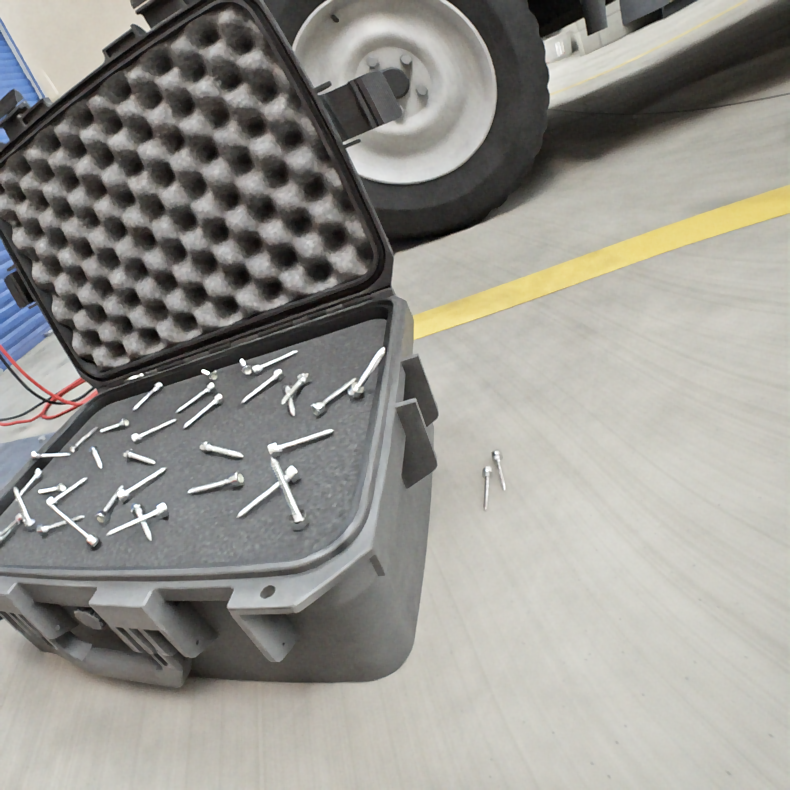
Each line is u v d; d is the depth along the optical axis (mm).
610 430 323
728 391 281
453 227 933
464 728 206
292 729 261
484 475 368
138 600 252
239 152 459
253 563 238
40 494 479
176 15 401
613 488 279
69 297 615
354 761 221
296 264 496
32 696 383
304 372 406
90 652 342
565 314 494
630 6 3142
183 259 542
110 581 279
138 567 280
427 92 841
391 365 335
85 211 549
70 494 445
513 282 629
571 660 205
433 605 296
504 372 477
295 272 491
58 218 568
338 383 383
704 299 368
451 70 799
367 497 232
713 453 251
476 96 811
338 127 422
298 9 812
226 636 284
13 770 307
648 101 1086
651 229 525
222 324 546
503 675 221
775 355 286
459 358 549
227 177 468
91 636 361
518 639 234
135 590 261
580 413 361
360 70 865
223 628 279
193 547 291
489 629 253
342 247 471
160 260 536
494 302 613
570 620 224
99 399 634
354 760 221
